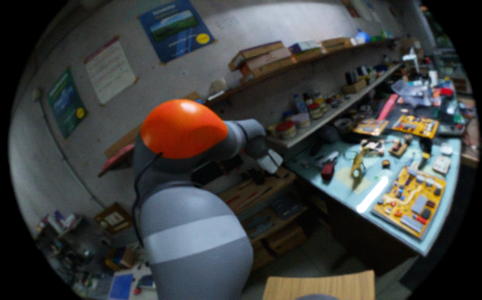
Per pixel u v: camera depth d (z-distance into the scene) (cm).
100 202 68.1
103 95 57.5
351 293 18.4
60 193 53.8
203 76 73.0
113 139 65.3
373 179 49.8
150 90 66.4
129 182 73.2
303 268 79.2
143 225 12.5
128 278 44.3
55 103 43.4
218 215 14.5
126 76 59.7
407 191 32.2
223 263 10.1
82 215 61.7
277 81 85.5
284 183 72.2
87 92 52.9
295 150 101.0
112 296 27.0
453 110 29.8
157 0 49.5
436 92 51.5
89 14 32.7
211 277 8.8
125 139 60.4
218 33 68.3
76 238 61.3
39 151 41.5
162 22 56.6
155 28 56.6
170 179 22.3
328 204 69.4
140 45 57.2
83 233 64.4
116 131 65.0
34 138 37.4
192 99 65.8
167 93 69.7
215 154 35.9
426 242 13.4
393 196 35.3
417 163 37.7
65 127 50.7
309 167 83.4
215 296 7.7
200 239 11.3
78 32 35.5
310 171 79.8
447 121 31.6
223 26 67.7
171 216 12.5
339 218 64.4
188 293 7.2
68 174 56.1
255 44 75.8
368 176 53.0
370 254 44.6
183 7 56.7
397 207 30.9
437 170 25.8
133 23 50.7
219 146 31.8
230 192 87.5
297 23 78.7
